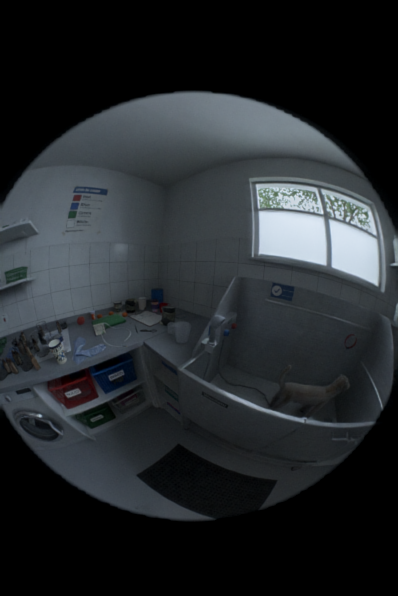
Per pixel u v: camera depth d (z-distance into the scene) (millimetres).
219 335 621
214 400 383
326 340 484
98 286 921
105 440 430
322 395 295
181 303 1308
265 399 630
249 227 728
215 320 489
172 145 380
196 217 976
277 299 700
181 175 846
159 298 1267
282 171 368
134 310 1118
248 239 756
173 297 1369
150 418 820
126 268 1108
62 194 308
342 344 387
